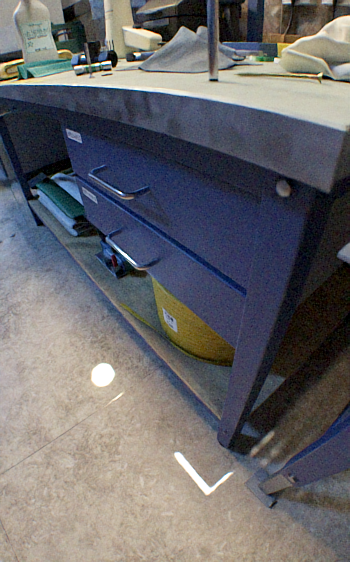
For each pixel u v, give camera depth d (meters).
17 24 0.503
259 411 0.734
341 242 0.440
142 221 0.436
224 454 0.661
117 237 0.558
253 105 0.129
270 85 0.176
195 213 0.310
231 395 0.442
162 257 0.437
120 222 0.504
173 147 0.253
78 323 0.982
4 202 1.722
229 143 0.153
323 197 0.175
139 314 0.785
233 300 0.339
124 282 0.877
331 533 0.505
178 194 0.317
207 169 0.234
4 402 0.776
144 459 0.663
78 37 1.125
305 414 0.715
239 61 0.345
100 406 0.767
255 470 0.627
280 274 0.223
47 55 0.579
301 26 0.616
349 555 0.465
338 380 0.774
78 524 0.553
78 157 0.509
